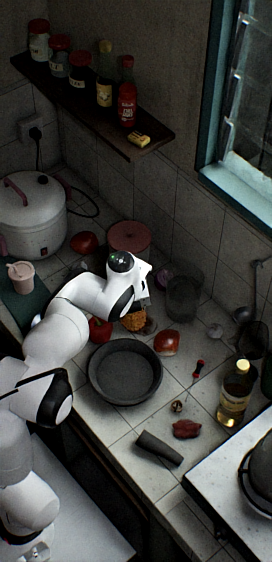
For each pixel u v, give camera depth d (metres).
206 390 2.012
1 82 2.217
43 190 2.214
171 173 2.038
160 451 1.852
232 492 1.727
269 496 1.646
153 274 2.286
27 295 2.230
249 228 1.858
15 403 1.432
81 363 2.072
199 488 1.734
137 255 2.191
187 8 1.625
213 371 2.052
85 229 2.414
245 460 1.768
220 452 1.794
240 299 2.080
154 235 2.322
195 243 2.129
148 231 2.223
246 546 1.649
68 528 1.936
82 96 2.027
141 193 2.248
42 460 2.063
